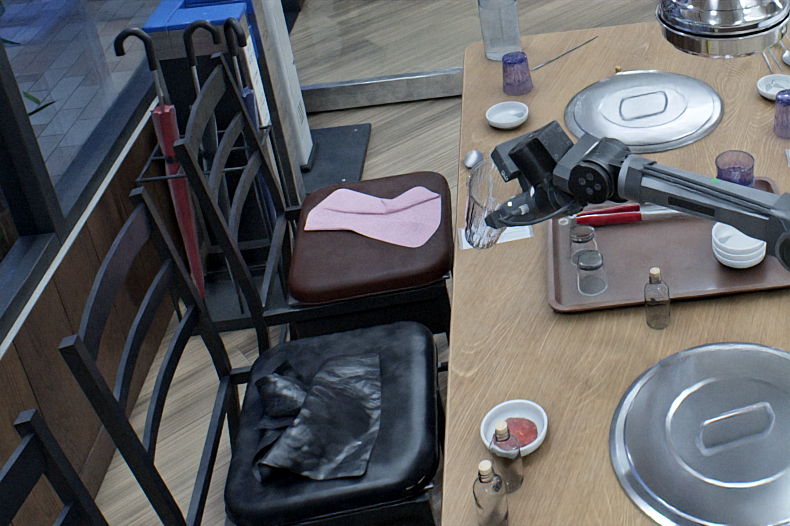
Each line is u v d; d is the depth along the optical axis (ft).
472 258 5.809
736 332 5.126
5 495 4.175
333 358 6.277
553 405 4.761
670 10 3.568
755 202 3.798
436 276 7.218
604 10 14.689
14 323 6.693
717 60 7.859
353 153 11.324
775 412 4.587
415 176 8.239
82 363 4.826
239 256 6.850
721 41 3.479
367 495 5.485
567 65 7.943
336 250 7.409
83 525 4.617
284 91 10.663
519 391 4.855
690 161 6.586
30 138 7.151
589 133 6.915
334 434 5.694
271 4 10.319
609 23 14.270
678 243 5.799
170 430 7.910
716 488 4.232
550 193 4.273
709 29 3.471
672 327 5.189
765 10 3.500
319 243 7.494
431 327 7.435
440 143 11.590
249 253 9.620
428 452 5.677
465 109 7.405
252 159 7.817
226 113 9.015
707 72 7.690
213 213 6.656
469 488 4.363
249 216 9.458
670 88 7.411
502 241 5.933
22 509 6.432
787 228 3.742
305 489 5.486
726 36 3.482
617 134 6.870
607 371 4.938
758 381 4.762
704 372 4.833
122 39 7.976
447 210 7.815
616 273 5.592
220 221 6.688
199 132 6.962
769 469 4.307
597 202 4.126
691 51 3.541
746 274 5.514
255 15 9.307
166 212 9.319
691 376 4.815
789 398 4.654
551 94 7.529
